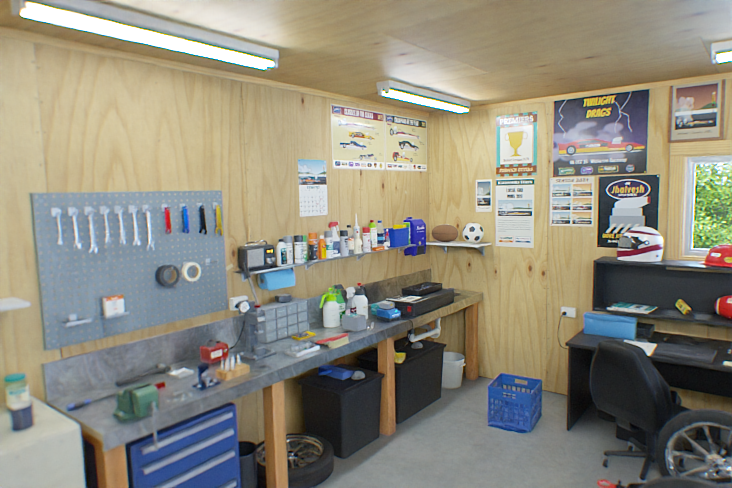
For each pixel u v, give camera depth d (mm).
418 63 3137
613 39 2720
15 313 2386
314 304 3929
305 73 3326
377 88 3641
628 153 4037
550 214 4461
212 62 2995
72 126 2543
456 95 4222
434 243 4912
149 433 2295
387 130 4595
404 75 3452
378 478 3293
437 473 3335
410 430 3947
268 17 2260
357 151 4280
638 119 3971
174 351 3016
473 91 4068
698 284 3817
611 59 3146
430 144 5135
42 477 2004
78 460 2108
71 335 2566
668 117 3834
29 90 2389
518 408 3901
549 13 2293
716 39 2761
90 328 2637
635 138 3997
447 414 4214
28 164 2400
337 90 3901
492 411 4249
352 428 3572
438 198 5137
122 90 2729
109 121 2683
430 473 3337
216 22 2308
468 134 4869
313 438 3572
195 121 3080
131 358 2812
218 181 3227
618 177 4098
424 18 2322
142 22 2180
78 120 2564
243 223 3394
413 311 4031
